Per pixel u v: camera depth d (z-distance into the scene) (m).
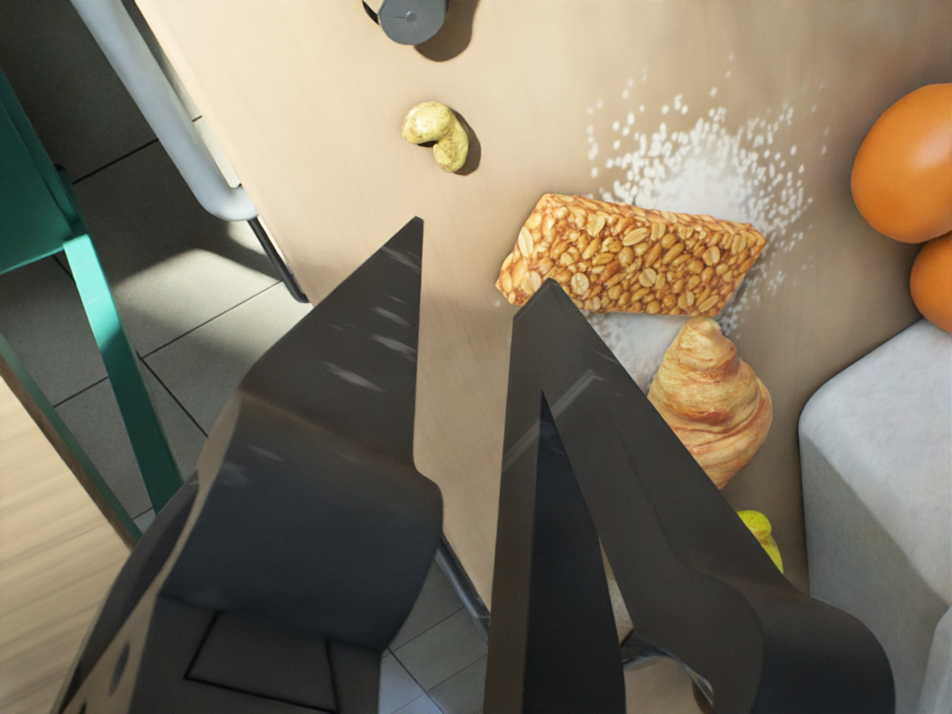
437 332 0.373
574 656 0.133
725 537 0.119
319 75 0.278
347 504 0.079
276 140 0.285
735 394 0.451
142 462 0.867
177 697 0.070
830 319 0.510
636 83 0.338
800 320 0.496
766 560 0.120
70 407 1.431
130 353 0.957
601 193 0.365
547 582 0.134
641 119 0.350
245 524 0.075
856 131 0.415
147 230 1.300
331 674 0.078
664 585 0.110
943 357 0.531
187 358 1.475
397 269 0.127
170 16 0.248
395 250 0.131
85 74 1.128
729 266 0.409
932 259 0.486
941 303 0.485
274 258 1.048
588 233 0.353
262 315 1.490
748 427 0.465
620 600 0.619
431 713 2.720
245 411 0.079
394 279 0.124
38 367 1.359
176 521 0.112
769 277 0.457
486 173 0.332
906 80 0.408
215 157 1.276
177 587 0.074
